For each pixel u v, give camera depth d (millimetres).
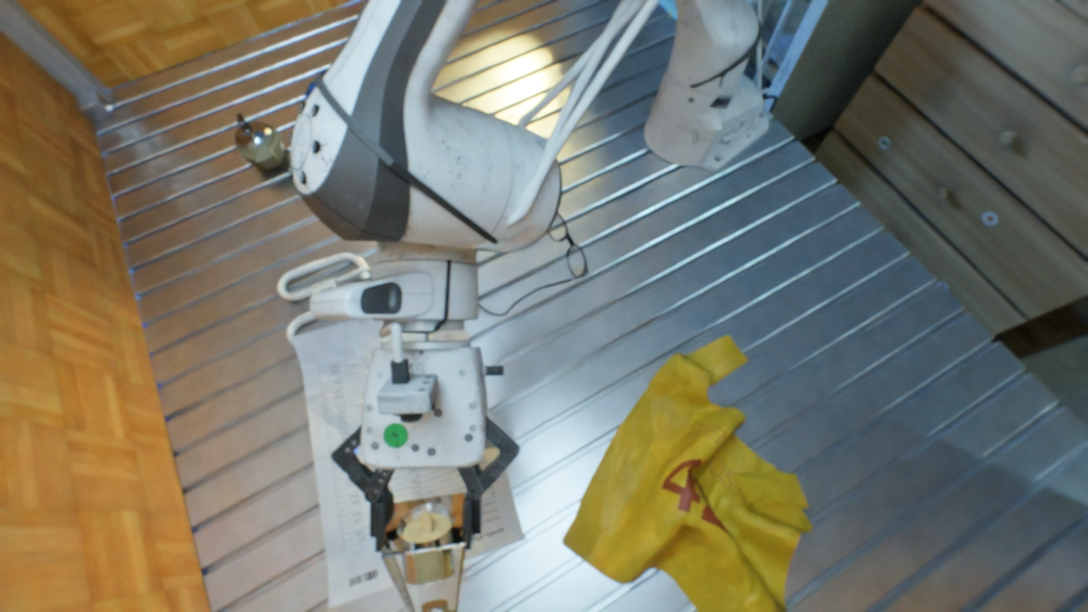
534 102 918
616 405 685
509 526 624
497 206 317
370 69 248
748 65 1967
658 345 720
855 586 591
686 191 831
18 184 645
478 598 593
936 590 588
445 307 383
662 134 829
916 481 638
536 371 707
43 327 567
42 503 462
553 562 607
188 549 608
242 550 630
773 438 664
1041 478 648
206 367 718
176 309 762
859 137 1513
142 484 590
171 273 783
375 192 261
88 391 583
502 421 679
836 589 590
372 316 352
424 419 393
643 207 818
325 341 716
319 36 1002
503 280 767
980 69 1151
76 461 520
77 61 884
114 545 513
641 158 860
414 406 342
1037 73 1060
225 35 977
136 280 779
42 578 429
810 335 722
